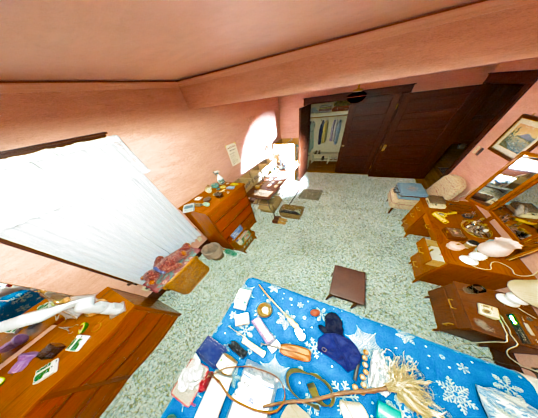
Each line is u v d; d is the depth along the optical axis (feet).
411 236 7.836
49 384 3.229
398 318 5.254
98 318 4.194
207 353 3.626
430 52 3.003
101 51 2.256
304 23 2.365
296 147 13.182
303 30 2.631
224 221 7.079
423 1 2.244
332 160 16.210
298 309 4.206
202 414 2.757
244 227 8.908
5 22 1.396
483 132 6.826
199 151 6.782
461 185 6.865
